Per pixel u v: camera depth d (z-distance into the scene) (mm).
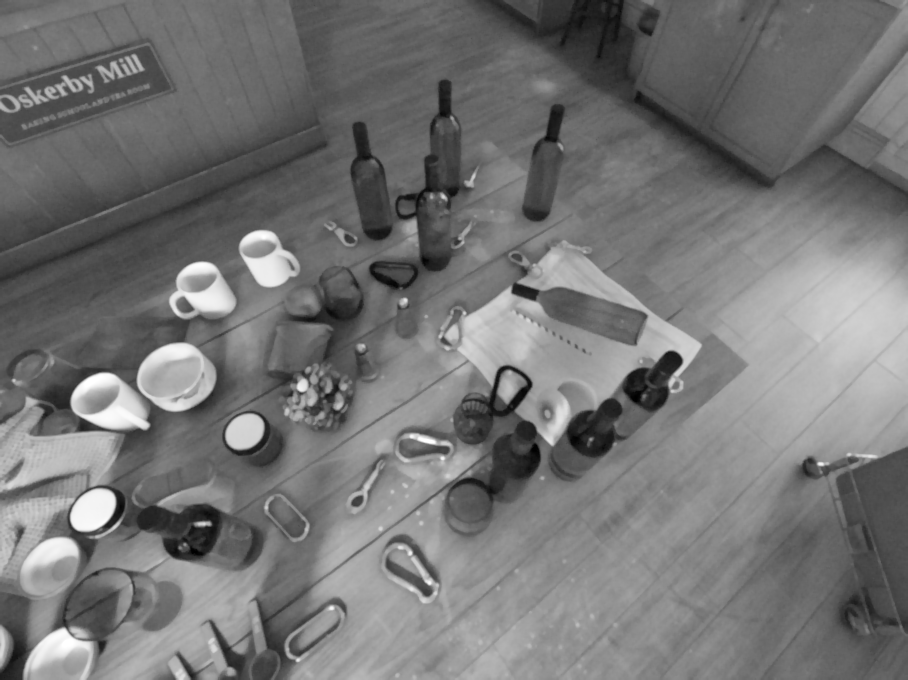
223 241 2171
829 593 1496
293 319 1027
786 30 1998
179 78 1907
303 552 793
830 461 1714
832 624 1452
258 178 2388
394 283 1061
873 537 1385
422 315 1041
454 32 3141
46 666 690
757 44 2111
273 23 1974
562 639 1415
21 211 1900
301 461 871
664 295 1085
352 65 2916
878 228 2318
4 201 1841
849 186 2468
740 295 2088
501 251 1140
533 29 3186
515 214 1204
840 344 1970
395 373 967
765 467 1697
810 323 2021
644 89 2672
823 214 2358
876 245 2260
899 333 2006
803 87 2053
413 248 1138
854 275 2162
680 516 1604
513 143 2576
